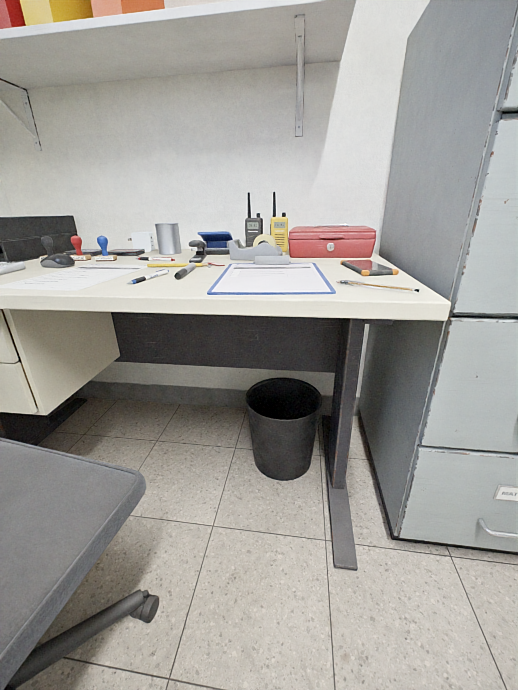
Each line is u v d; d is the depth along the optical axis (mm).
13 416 1163
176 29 743
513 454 671
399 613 723
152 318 1027
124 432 1337
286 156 1042
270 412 1223
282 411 1229
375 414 1075
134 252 1051
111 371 1508
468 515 742
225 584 786
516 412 621
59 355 819
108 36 765
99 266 864
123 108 1057
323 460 1164
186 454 1208
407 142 844
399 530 799
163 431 1337
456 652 658
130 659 659
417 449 702
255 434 1047
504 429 639
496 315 572
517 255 511
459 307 557
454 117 579
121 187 1161
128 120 1069
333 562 829
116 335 1073
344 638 683
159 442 1274
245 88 985
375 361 1104
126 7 734
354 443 1244
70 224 1186
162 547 876
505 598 745
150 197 1159
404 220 845
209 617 724
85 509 476
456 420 647
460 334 576
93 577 808
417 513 763
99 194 1183
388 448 911
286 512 969
